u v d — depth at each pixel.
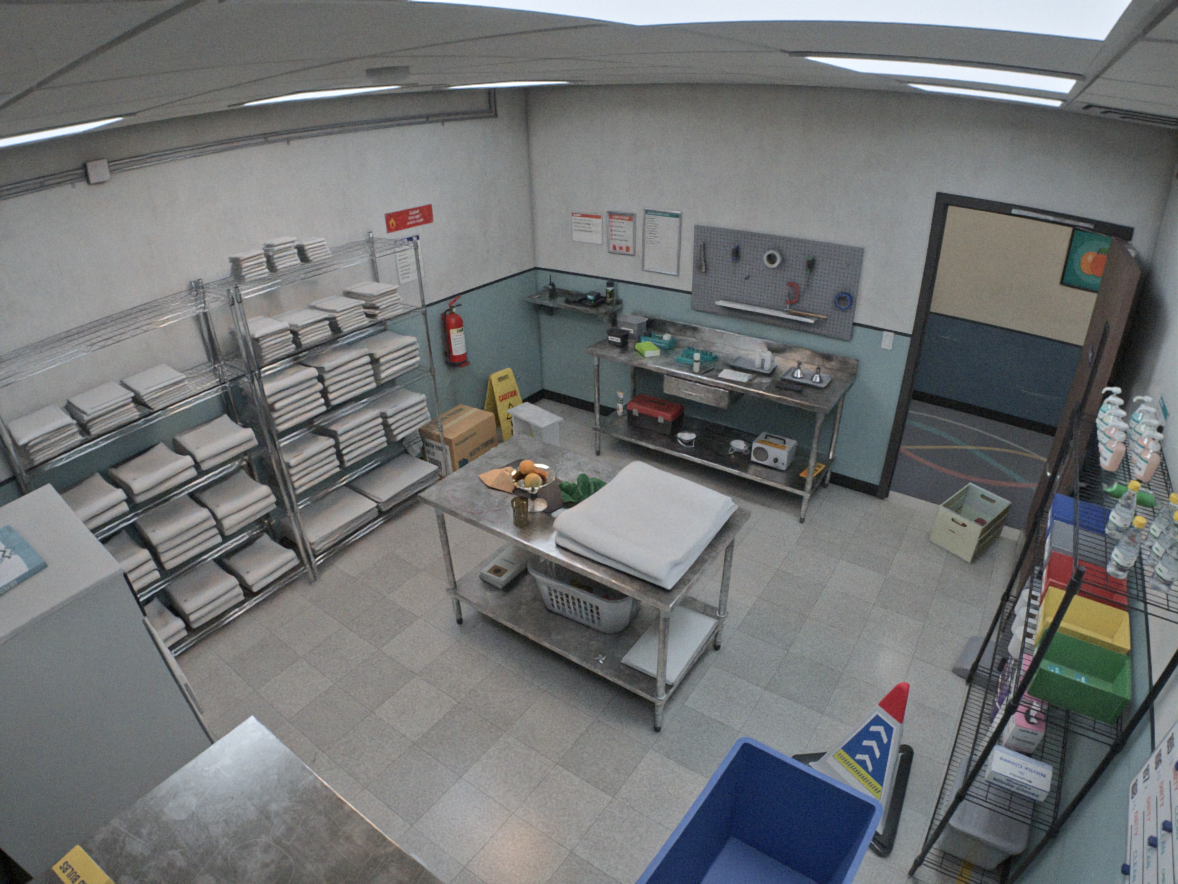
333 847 1.197
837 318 4.177
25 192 2.347
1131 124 2.715
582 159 4.767
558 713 3.064
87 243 2.669
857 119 3.561
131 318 2.965
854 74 1.966
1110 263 2.887
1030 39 0.658
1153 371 2.481
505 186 4.908
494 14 0.708
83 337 2.786
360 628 3.565
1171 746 1.237
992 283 5.131
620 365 5.438
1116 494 1.737
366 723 3.005
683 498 2.883
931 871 2.273
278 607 3.706
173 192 2.943
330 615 3.653
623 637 3.142
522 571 3.584
